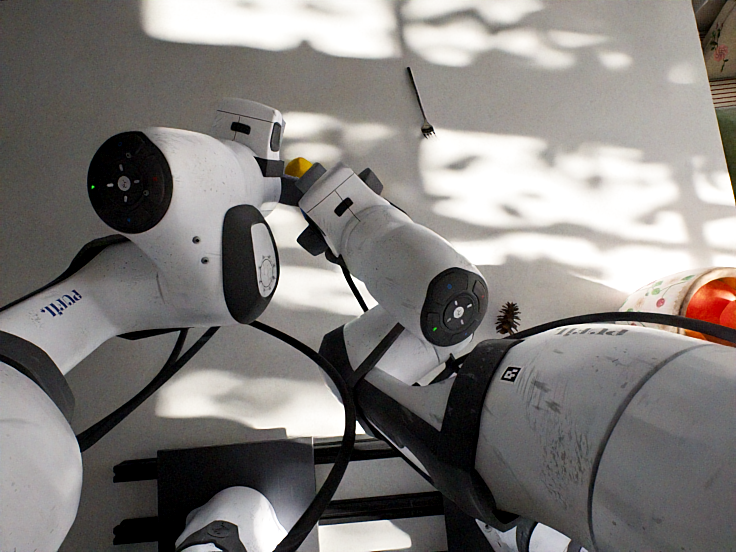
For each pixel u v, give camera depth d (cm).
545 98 75.8
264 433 67.7
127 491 66.5
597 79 76.3
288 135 74.8
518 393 16.9
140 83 76.3
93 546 65.3
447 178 73.7
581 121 75.2
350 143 74.6
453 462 17.8
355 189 34.5
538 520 17.1
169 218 23.9
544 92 75.9
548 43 77.3
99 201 23.9
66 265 71.6
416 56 77.0
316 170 37.4
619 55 77.0
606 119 75.2
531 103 75.6
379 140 74.7
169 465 63.6
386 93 75.9
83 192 73.4
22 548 12.2
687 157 74.2
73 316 26.5
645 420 12.1
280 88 76.1
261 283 31.3
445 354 35.1
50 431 14.3
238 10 78.3
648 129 74.9
